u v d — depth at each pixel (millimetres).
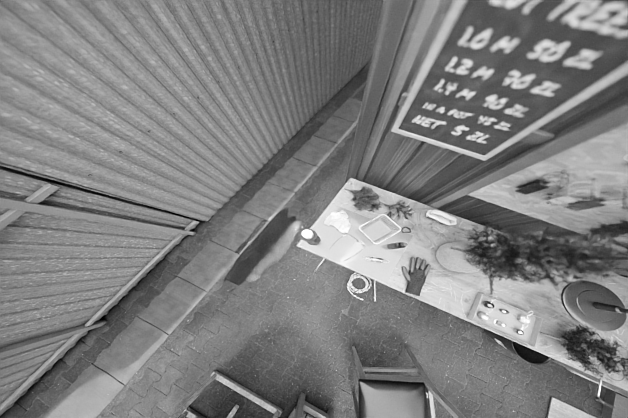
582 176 516
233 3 989
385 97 711
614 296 848
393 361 1456
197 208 1647
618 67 314
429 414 1047
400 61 577
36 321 1144
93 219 1043
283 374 1429
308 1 1344
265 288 1650
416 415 986
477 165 858
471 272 815
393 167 1119
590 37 297
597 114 390
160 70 908
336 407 1359
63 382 1417
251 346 1495
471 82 419
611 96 461
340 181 2036
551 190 603
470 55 376
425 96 490
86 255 1167
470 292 867
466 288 873
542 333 789
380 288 1646
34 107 689
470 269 793
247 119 1520
